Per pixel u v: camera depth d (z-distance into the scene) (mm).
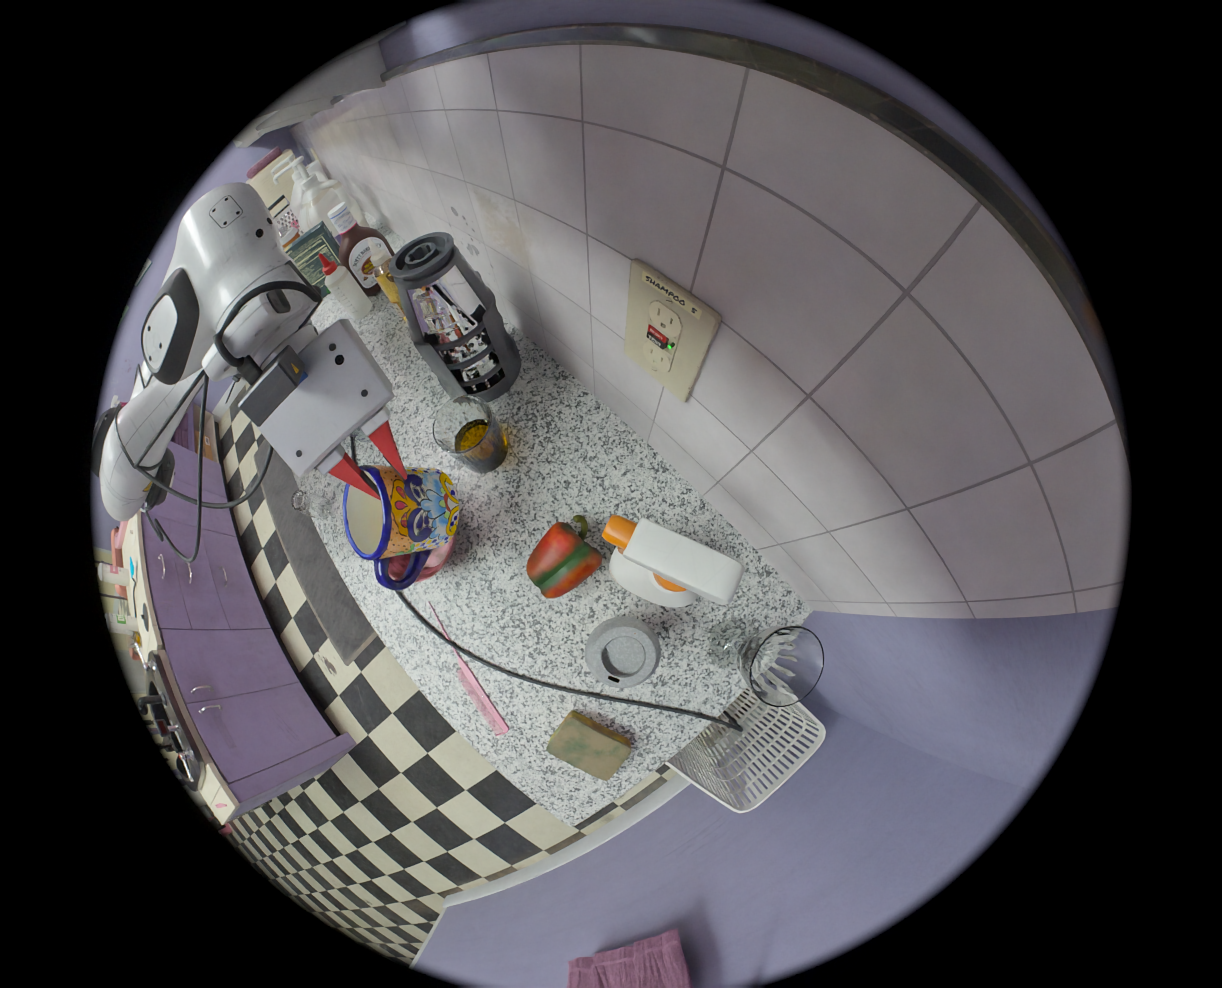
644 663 320
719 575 196
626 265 244
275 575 1279
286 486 1391
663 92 93
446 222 403
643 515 479
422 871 893
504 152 202
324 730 984
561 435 506
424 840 971
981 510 130
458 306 341
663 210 173
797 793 631
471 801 1068
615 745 374
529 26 67
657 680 426
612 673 320
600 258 258
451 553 439
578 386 525
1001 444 99
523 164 206
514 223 295
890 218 81
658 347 293
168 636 453
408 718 1160
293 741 772
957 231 59
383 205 538
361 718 1138
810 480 268
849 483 229
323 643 1216
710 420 331
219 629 776
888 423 164
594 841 970
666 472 494
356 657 1212
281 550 1314
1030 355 61
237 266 107
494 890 831
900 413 152
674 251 198
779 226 129
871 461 196
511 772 386
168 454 234
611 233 223
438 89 144
